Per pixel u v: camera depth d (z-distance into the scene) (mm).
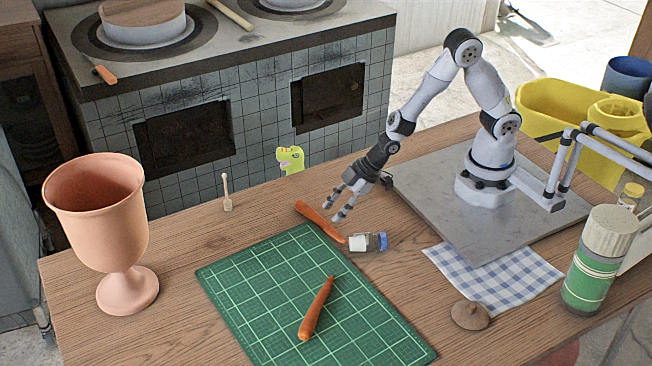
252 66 2250
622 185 2618
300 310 1192
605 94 2396
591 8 4112
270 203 1454
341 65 2464
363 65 2521
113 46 2187
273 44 2242
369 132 2774
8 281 1751
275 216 1417
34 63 2126
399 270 1284
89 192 1137
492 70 1221
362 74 2547
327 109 2546
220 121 2301
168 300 1218
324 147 2682
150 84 2083
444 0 3492
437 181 1496
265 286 1241
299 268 1280
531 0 4226
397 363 1098
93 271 1279
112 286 1193
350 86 2535
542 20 3964
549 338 1150
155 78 2080
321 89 2464
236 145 2425
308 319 1141
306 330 1122
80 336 1150
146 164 2258
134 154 2210
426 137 1678
